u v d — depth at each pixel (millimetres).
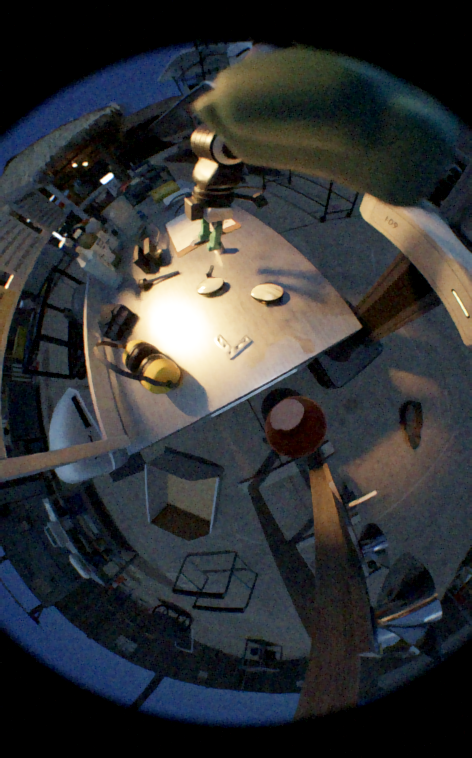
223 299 355
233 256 362
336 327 304
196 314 364
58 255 2004
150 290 404
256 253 351
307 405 917
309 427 934
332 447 960
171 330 374
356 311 688
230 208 167
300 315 320
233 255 363
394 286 378
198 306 365
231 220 375
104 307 450
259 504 753
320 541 307
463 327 109
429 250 100
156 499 1011
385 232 156
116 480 1307
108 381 401
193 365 354
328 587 148
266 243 349
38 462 121
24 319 1981
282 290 314
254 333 335
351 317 298
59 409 807
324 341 307
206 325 357
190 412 347
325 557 242
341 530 305
